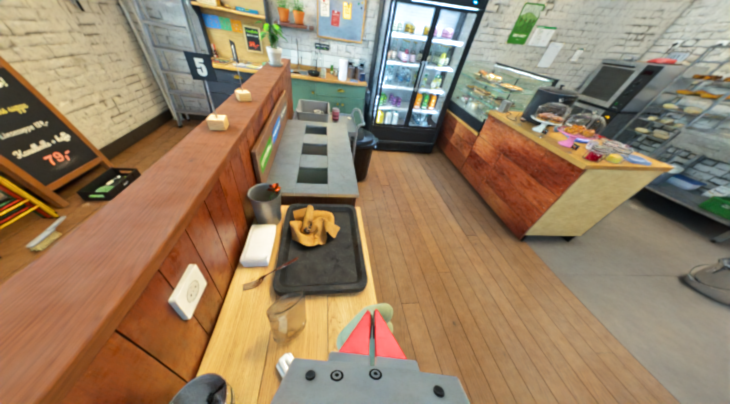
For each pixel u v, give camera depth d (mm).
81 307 328
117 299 338
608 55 3731
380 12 2860
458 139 3384
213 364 570
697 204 2934
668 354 1702
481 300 1792
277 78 1396
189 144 682
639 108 3470
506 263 2117
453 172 3345
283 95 1490
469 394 1335
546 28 3368
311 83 3047
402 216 2440
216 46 3032
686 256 2526
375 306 257
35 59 2032
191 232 508
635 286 2121
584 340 1677
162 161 601
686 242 2709
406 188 2866
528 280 2003
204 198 548
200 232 544
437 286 1833
